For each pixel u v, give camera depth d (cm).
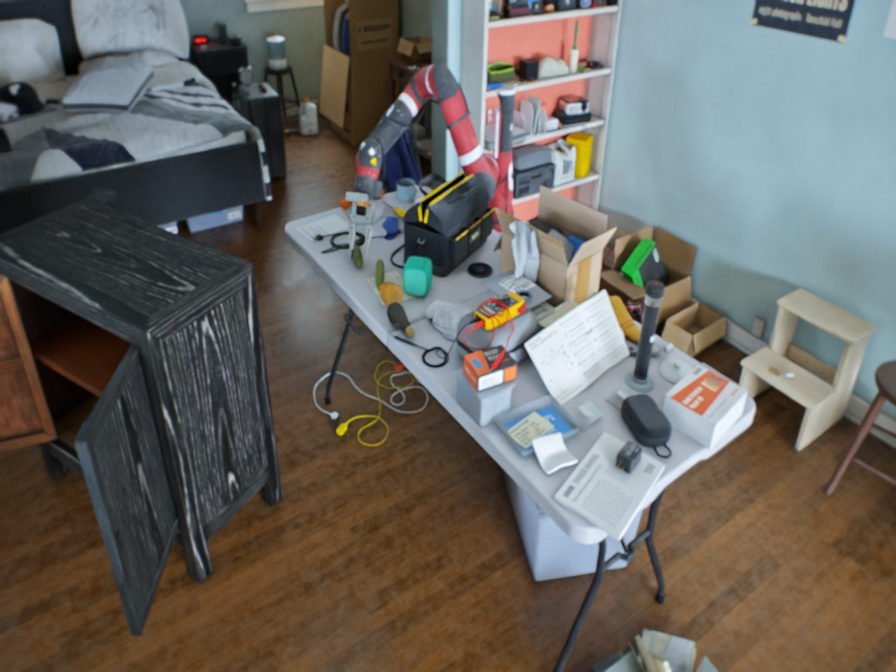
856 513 258.5
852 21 267.6
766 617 221.6
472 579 231.9
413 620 218.8
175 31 556.4
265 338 349.2
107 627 215.2
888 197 270.5
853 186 281.4
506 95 269.4
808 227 302.4
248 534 246.2
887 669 207.6
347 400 309.3
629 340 208.7
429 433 291.9
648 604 224.9
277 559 237.4
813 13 279.9
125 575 181.2
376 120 593.0
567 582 231.4
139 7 534.3
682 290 360.3
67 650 208.7
